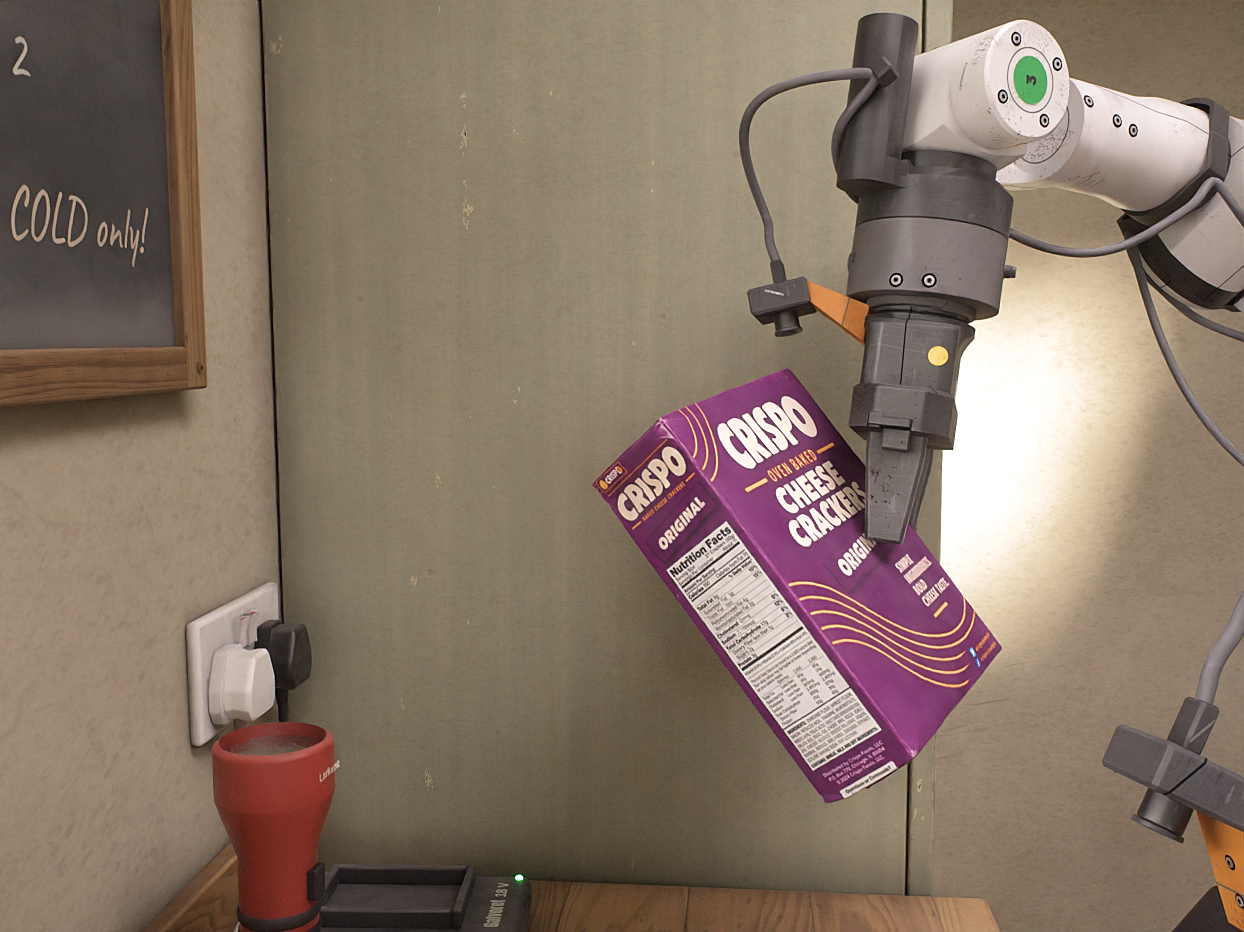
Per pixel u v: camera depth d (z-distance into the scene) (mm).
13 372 600
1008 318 1900
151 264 758
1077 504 1918
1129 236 860
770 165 916
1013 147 705
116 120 715
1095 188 778
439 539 974
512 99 931
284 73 948
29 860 649
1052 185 773
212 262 868
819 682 614
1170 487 1901
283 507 985
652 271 934
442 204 945
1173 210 798
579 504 959
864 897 952
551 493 961
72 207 668
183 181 781
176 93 773
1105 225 1870
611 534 959
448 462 967
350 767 1002
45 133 642
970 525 1939
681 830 978
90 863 709
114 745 736
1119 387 1893
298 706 1002
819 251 919
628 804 981
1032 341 1899
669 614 961
